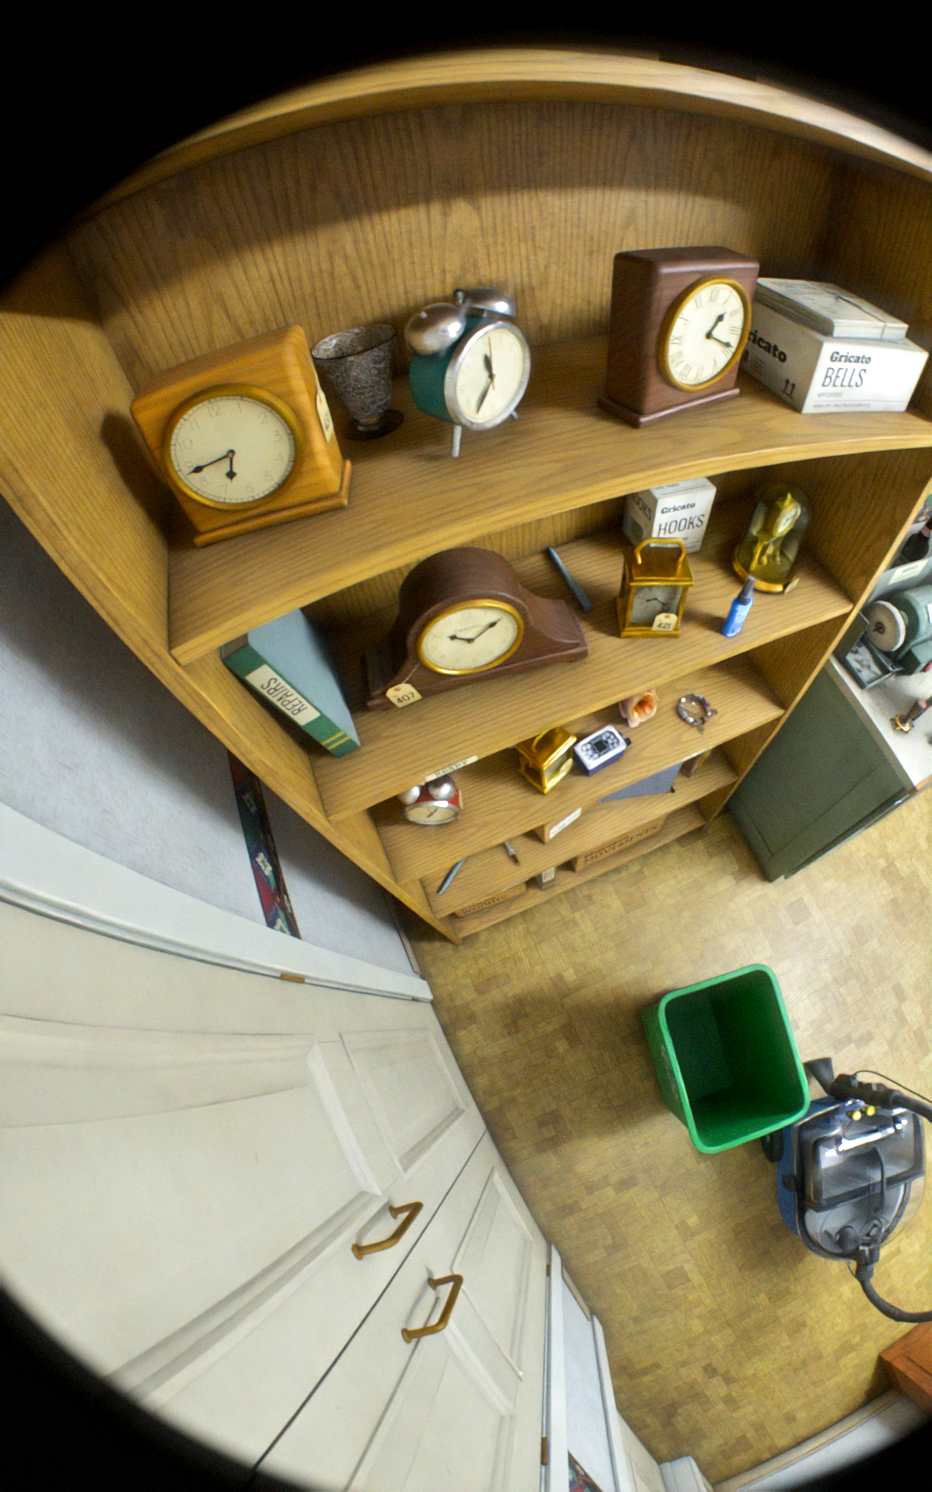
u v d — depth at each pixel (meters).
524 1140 1.479
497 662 0.686
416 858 1.005
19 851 0.276
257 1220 0.358
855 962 1.663
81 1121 0.240
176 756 0.637
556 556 0.814
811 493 0.768
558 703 0.722
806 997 1.627
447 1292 0.591
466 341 0.315
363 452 0.424
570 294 0.462
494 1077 1.557
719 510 0.877
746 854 1.822
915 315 0.411
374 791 0.677
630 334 0.357
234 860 0.711
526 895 1.681
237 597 0.359
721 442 0.425
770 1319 1.174
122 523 0.299
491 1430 0.397
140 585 0.316
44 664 0.378
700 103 0.157
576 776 1.065
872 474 0.632
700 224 0.404
